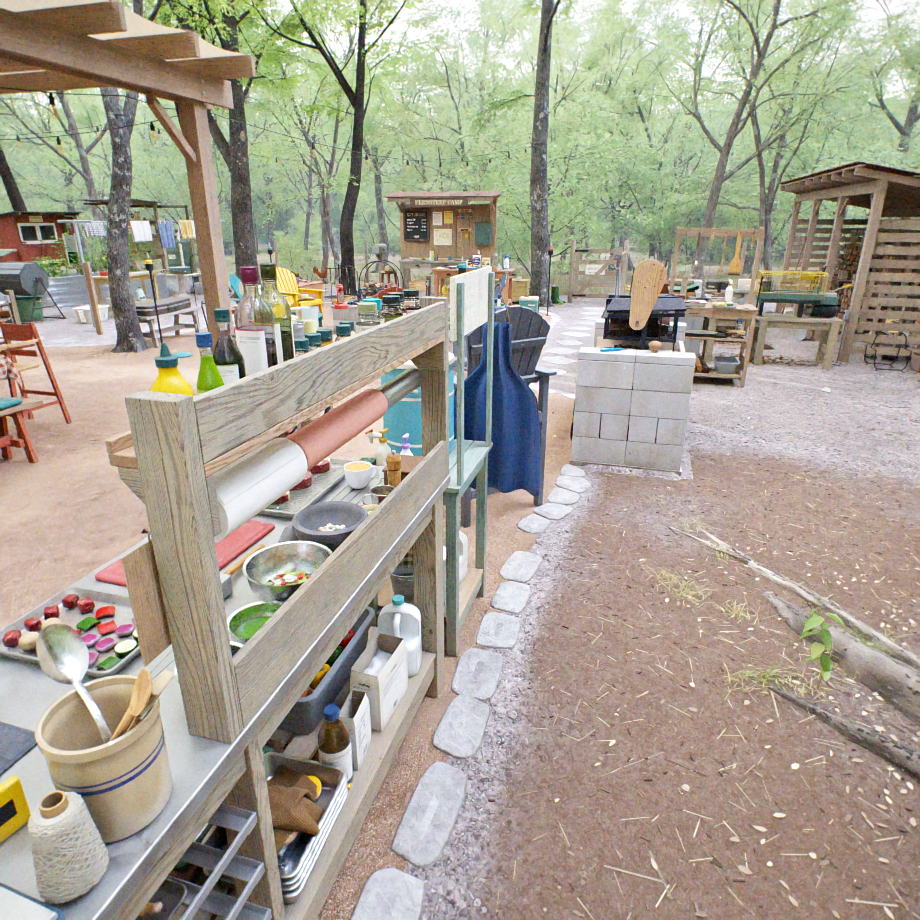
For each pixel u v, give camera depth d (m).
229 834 1.292
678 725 2.343
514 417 2.893
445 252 14.295
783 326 7.884
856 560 3.472
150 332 9.132
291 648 1.267
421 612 2.357
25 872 0.883
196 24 13.747
